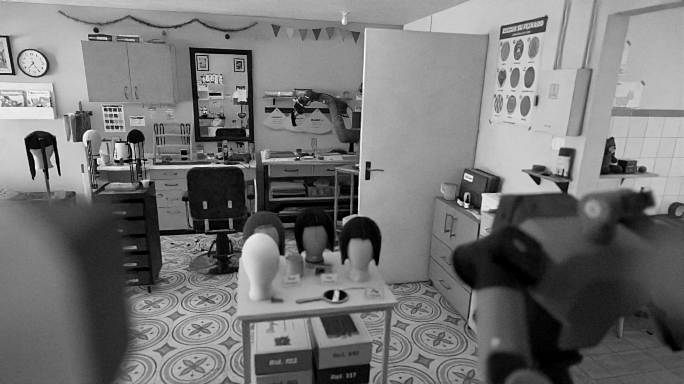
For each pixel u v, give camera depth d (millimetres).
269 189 4738
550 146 2535
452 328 2918
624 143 2944
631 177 2792
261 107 4748
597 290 814
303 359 1893
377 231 1884
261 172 4946
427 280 3600
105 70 4078
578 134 2293
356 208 4939
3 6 3988
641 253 124
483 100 3244
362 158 3178
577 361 1000
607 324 901
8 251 134
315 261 2062
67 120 4144
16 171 4387
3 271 127
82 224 196
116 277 231
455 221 3012
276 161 4228
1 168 4349
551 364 978
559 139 2458
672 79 2892
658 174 2834
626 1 1999
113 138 4472
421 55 3064
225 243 3790
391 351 2646
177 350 2599
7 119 4243
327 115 4934
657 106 2925
